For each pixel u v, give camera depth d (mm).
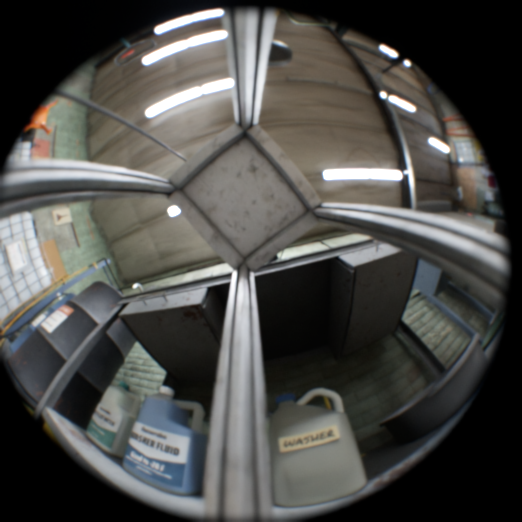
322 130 2026
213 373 620
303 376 662
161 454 105
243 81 114
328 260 557
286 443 134
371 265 409
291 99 1768
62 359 251
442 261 69
